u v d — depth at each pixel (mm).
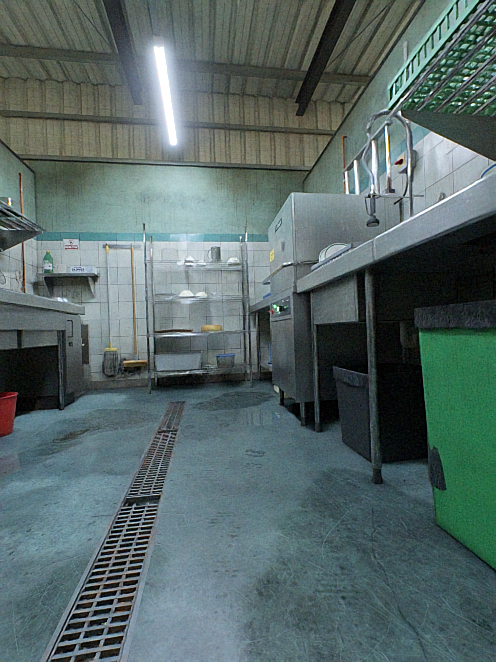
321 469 1327
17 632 639
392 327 1979
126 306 3562
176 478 1292
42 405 2616
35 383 2591
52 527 988
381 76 2180
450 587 710
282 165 3842
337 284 1464
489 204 605
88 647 689
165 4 2768
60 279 3462
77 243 3487
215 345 3705
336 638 603
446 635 601
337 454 1478
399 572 759
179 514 1035
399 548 840
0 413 1904
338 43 3182
